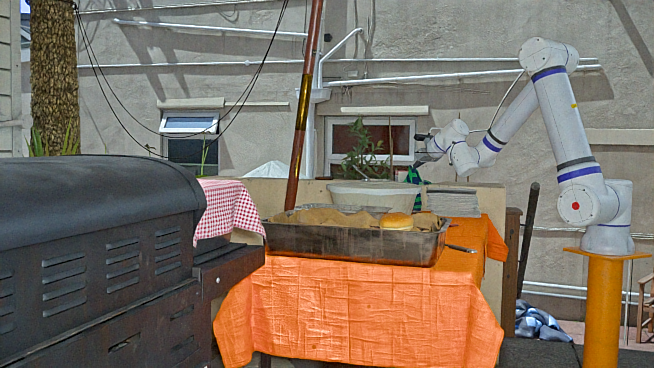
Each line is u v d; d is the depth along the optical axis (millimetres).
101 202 785
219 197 1216
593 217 1956
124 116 7734
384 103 6651
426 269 1411
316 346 1511
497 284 2622
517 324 5776
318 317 1504
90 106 7891
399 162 6717
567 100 2076
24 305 672
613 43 5883
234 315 1526
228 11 7170
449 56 6396
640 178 5887
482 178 6376
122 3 7629
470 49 6322
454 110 6419
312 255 1518
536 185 2842
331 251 1499
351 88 6760
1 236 613
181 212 1013
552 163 6142
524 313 5863
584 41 5966
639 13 5793
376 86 6666
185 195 994
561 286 6133
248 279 1551
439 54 6428
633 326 5996
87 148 7951
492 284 2628
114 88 7750
